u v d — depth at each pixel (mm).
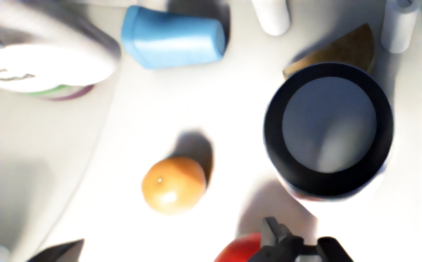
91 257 309
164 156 349
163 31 349
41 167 360
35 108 386
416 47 429
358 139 210
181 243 314
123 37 338
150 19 351
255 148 359
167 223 321
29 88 365
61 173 358
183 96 380
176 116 369
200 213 327
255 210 331
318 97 221
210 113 373
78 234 316
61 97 383
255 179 344
